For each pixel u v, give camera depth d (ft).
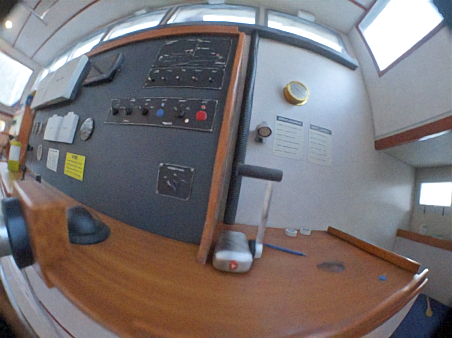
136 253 0.806
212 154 1.237
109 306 0.315
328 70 2.300
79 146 1.301
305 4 2.020
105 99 1.330
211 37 1.343
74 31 2.257
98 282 0.411
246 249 0.920
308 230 1.846
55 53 2.800
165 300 0.485
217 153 1.172
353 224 2.064
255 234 1.707
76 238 0.601
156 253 0.891
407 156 1.736
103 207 1.235
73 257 0.461
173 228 1.202
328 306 0.450
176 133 1.261
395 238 1.942
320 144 2.184
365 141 2.168
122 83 1.335
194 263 0.888
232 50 1.316
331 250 1.228
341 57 2.108
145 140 1.267
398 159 2.098
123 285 0.478
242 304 0.545
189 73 1.295
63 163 1.299
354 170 2.139
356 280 0.610
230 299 0.578
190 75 1.293
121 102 1.302
